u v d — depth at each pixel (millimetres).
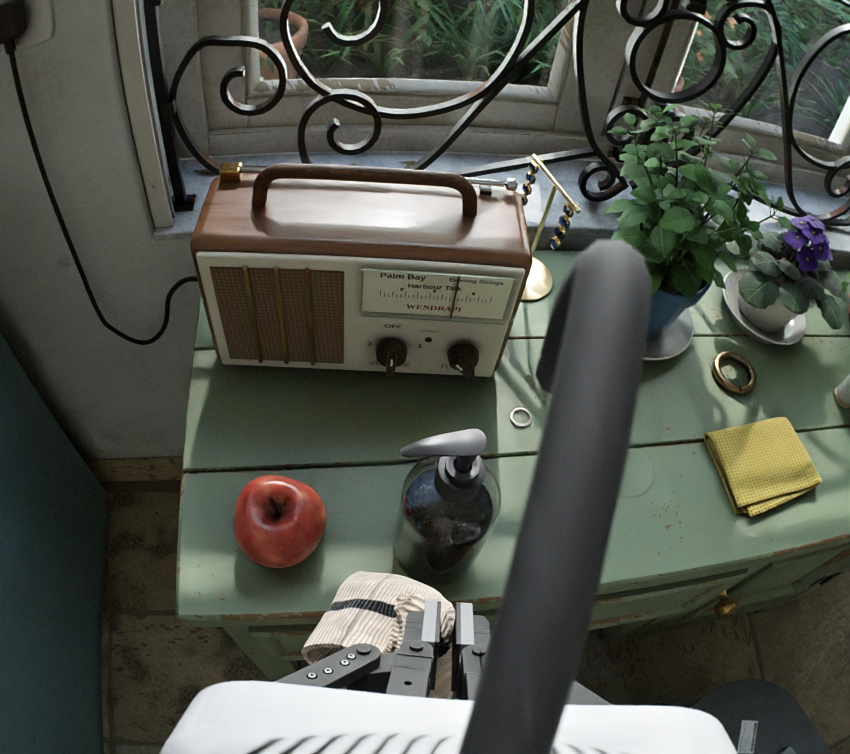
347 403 581
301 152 633
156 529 1065
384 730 80
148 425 981
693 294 556
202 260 460
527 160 691
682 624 946
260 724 79
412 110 617
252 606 467
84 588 875
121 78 487
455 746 78
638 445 591
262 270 470
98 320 758
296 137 725
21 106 456
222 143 714
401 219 486
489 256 476
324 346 551
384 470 547
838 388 650
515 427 586
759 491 559
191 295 749
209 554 486
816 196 859
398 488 538
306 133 723
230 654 960
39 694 639
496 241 483
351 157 748
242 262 464
